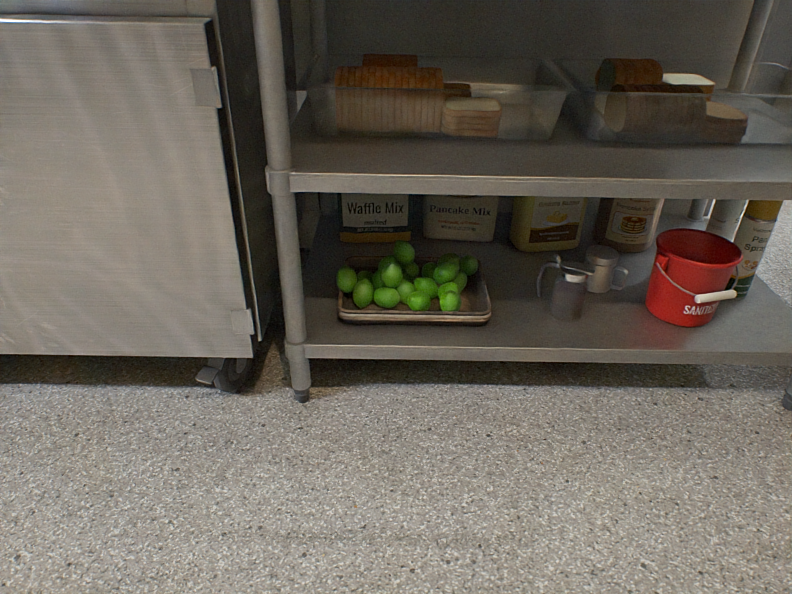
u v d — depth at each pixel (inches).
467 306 50.88
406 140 45.48
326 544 39.73
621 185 39.78
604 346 47.76
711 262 51.48
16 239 40.55
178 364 55.26
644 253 61.24
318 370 54.88
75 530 40.30
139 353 45.97
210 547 39.40
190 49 33.81
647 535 40.74
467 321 48.84
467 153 43.22
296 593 36.83
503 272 57.46
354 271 50.64
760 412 51.17
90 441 47.07
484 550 39.56
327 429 48.61
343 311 48.50
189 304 43.44
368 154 42.67
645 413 50.82
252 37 43.57
